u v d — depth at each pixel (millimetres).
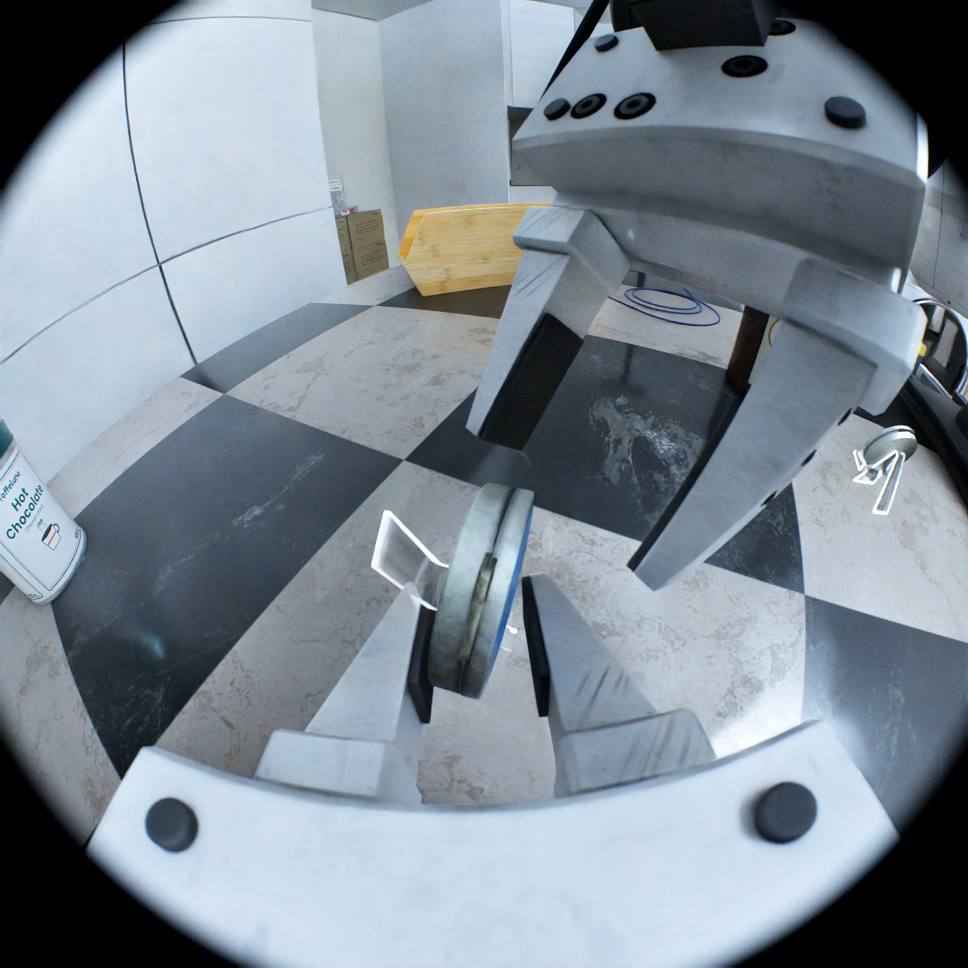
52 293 278
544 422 283
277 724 127
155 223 392
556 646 66
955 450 203
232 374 394
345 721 51
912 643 114
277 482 245
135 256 387
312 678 146
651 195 57
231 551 200
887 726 88
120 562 187
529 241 79
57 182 197
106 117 203
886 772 71
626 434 269
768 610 156
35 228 202
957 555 143
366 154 1272
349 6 677
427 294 545
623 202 63
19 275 210
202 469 260
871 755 82
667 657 147
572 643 67
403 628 74
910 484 207
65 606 152
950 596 123
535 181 2241
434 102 1114
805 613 150
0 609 130
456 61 947
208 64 286
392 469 251
